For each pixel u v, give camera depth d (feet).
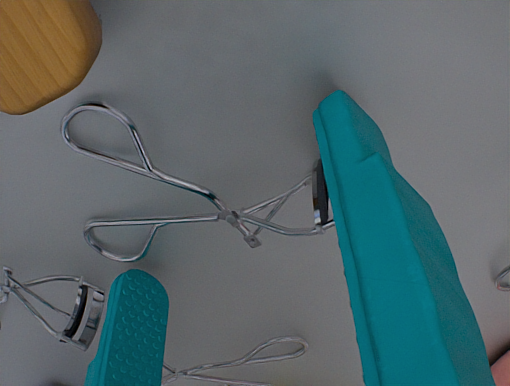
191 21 0.457
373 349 0.264
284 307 0.753
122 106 0.514
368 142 0.428
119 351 0.540
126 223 0.596
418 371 0.233
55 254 0.656
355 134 0.415
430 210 0.393
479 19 0.462
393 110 0.535
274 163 0.575
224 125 0.538
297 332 0.800
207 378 0.827
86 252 0.656
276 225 0.538
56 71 0.361
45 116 0.513
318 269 0.699
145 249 0.622
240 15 0.457
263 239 0.654
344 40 0.479
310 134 0.551
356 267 0.314
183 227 0.633
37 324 0.769
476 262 0.716
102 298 0.697
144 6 0.443
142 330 0.586
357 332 0.284
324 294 0.738
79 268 0.677
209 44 0.475
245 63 0.491
